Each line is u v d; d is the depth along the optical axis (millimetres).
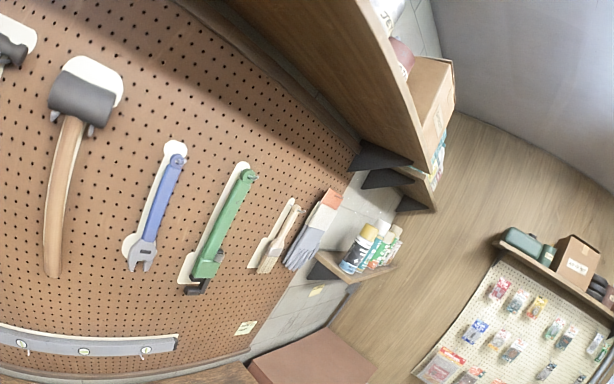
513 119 1125
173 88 331
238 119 451
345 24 258
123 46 239
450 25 842
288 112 534
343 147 752
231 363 894
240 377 835
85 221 288
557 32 434
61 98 166
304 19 289
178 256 473
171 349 524
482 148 1376
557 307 793
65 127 194
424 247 1441
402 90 355
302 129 590
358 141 832
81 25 171
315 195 757
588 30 295
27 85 139
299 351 1184
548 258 844
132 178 338
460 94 1313
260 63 416
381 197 1235
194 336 619
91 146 263
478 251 1240
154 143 347
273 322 1005
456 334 1131
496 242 1074
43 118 181
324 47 346
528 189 1137
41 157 195
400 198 1507
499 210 1226
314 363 1131
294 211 654
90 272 314
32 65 134
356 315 1543
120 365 416
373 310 1493
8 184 149
